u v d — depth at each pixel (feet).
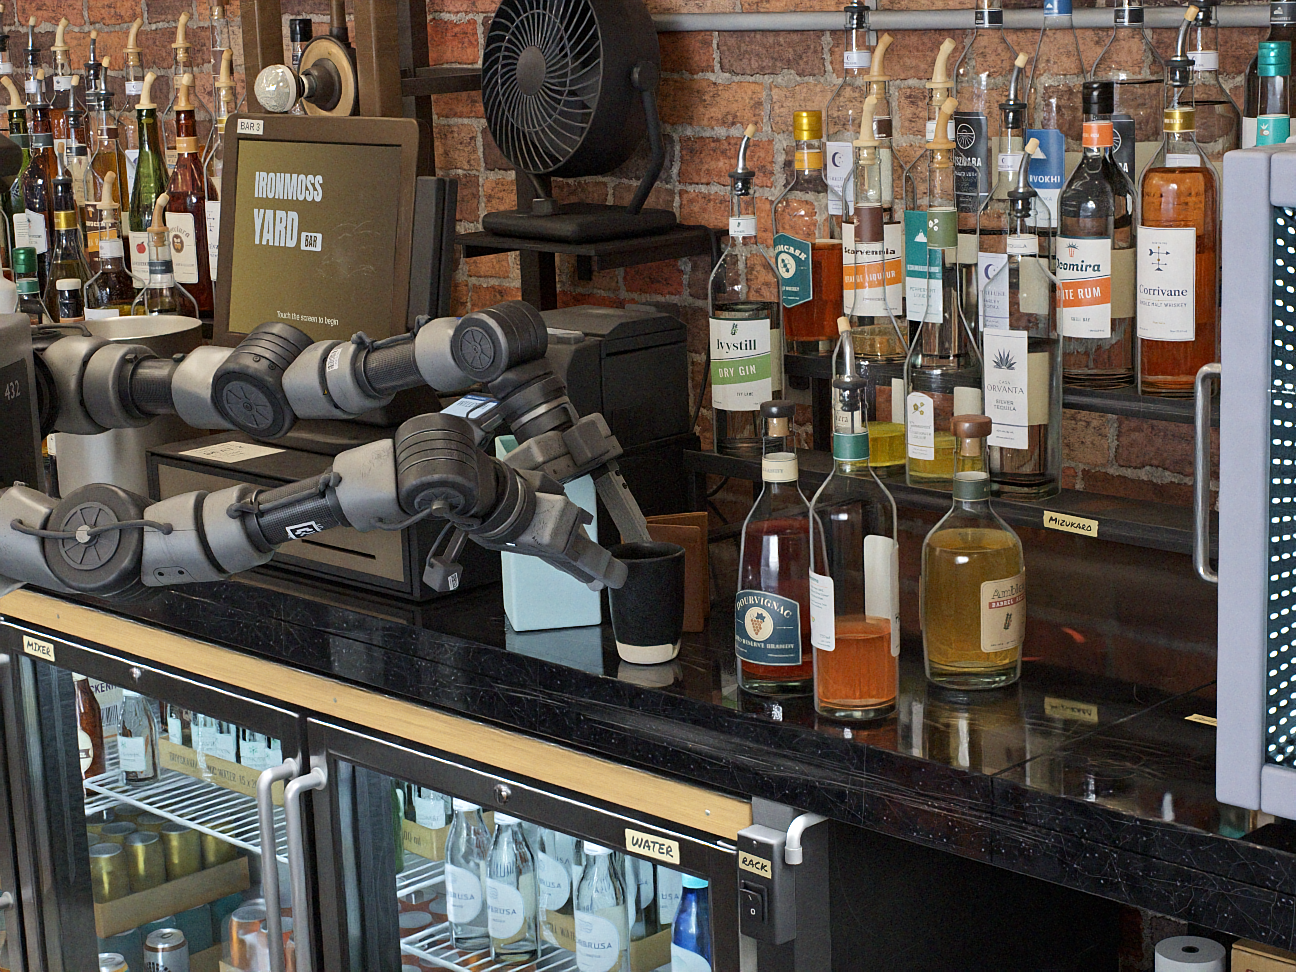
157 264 10.948
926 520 9.318
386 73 10.202
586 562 7.222
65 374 8.566
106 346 8.623
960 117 8.861
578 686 7.563
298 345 8.218
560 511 6.972
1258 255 5.650
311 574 8.806
